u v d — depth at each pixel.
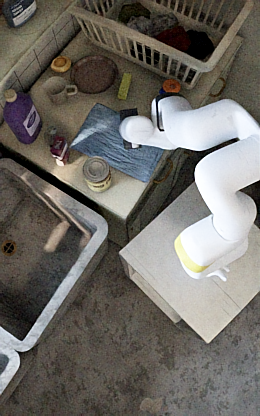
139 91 1.409
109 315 2.080
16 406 1.962
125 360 2.021
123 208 1.308
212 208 0.734
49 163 1.351
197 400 1.956
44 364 2.021
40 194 1.432
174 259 1.252
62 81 1.427
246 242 0.959
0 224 1.598
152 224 1.280
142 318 2.073
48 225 1.650
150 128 1.019
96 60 1.436
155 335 2.050
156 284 1.235
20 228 1.649
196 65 1.140
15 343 1.231
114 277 2.128
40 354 2.034
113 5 1.455
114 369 2.010
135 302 2.094
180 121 0.805
